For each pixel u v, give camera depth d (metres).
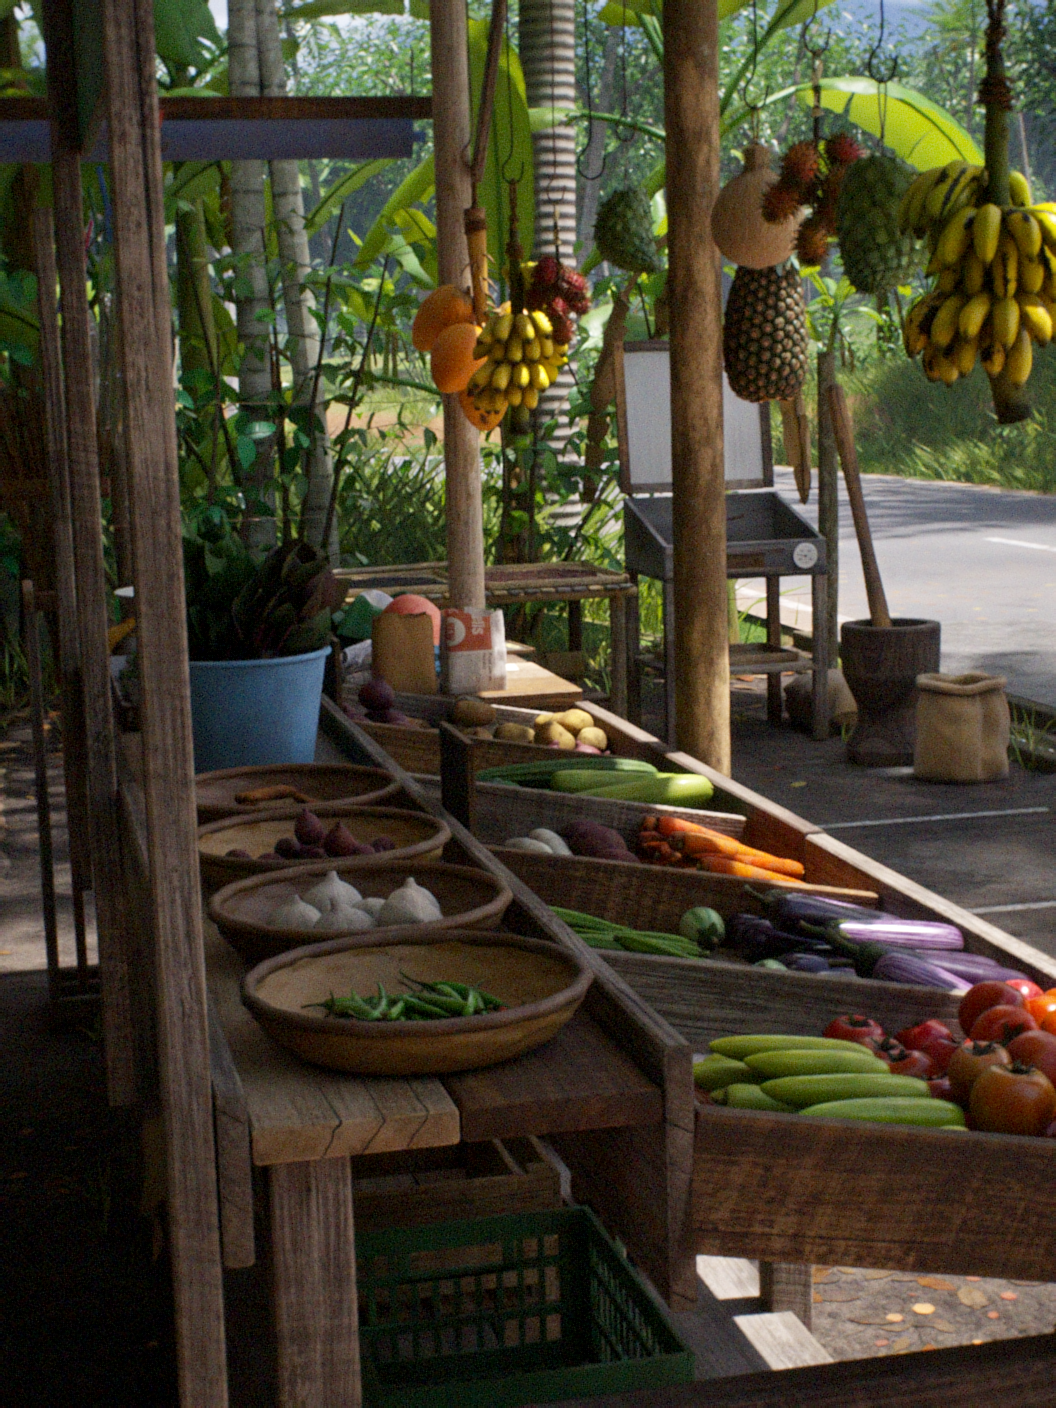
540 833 2.814
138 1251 3.578
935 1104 1.675
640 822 2.898
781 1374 1.610
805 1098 1.697
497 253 9.334
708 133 3.210
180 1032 1.420
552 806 2.887
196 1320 1.450
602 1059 1.567
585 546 10.495
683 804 3.008
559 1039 1.616
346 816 2.231
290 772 2.481
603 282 9.207
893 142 9.923
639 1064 1.563
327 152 4.946
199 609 2.669
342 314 8.694
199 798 2.425
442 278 4.911
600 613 10.842
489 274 9.395
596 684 9.313
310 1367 1.488
